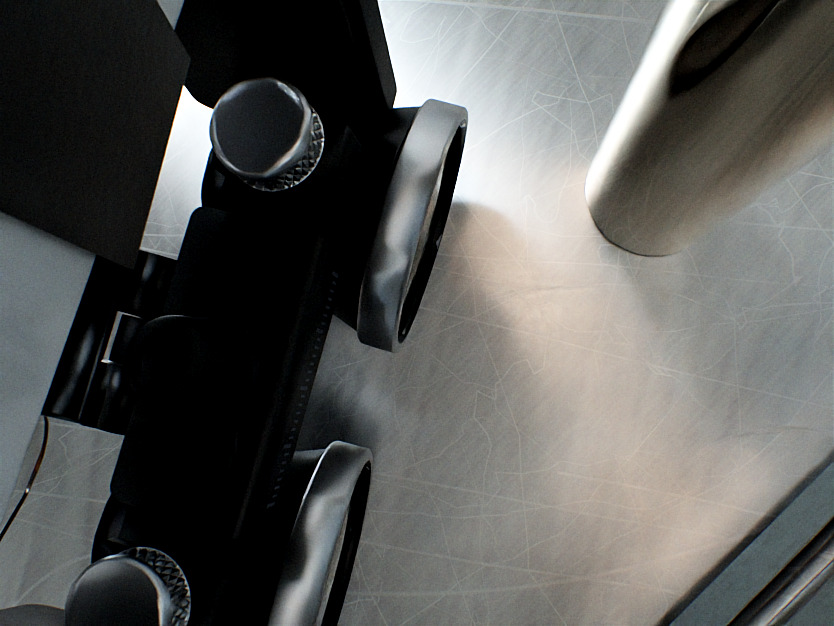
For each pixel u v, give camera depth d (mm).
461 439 129
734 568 319
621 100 98
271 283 87
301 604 91
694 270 128
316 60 93
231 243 89
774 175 81
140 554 81
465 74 136
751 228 128
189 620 84
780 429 124
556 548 126
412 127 99
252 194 91
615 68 134
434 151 97
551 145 133
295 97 81
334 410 132
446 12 138
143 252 91
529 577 125
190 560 86
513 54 136
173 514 86
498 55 136
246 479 85
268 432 85
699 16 63
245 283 88
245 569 91
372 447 131
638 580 124
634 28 134
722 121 71
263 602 92
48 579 134
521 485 127
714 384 126
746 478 124
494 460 128
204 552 86
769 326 126
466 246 133
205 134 140
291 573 91
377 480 130
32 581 134
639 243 122
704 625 299
